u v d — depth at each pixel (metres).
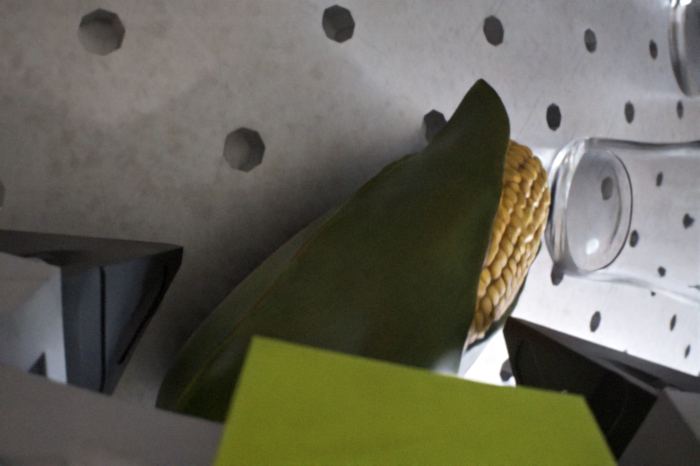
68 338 0.069
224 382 0.108
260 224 0.155
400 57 0.172
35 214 0.122
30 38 0.114
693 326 0.348
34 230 0.122
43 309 0.060
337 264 0.120
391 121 0.174
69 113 0.123
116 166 0.131
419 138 0.181
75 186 0.126
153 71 0.132
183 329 0.147
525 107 0.209
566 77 0.222
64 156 0.124
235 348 0.110
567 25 0.218
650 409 0.068
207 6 0.137
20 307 0.054
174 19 0.133
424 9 0.175
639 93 0.259
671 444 0.061
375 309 0.113
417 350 0.112
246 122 0.148
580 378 0.090
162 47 0.132
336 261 0.120
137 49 0.129
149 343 0.142
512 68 0.202
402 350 0.111
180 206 0.142
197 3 0.135
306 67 0.155
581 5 0.223
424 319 0.114
